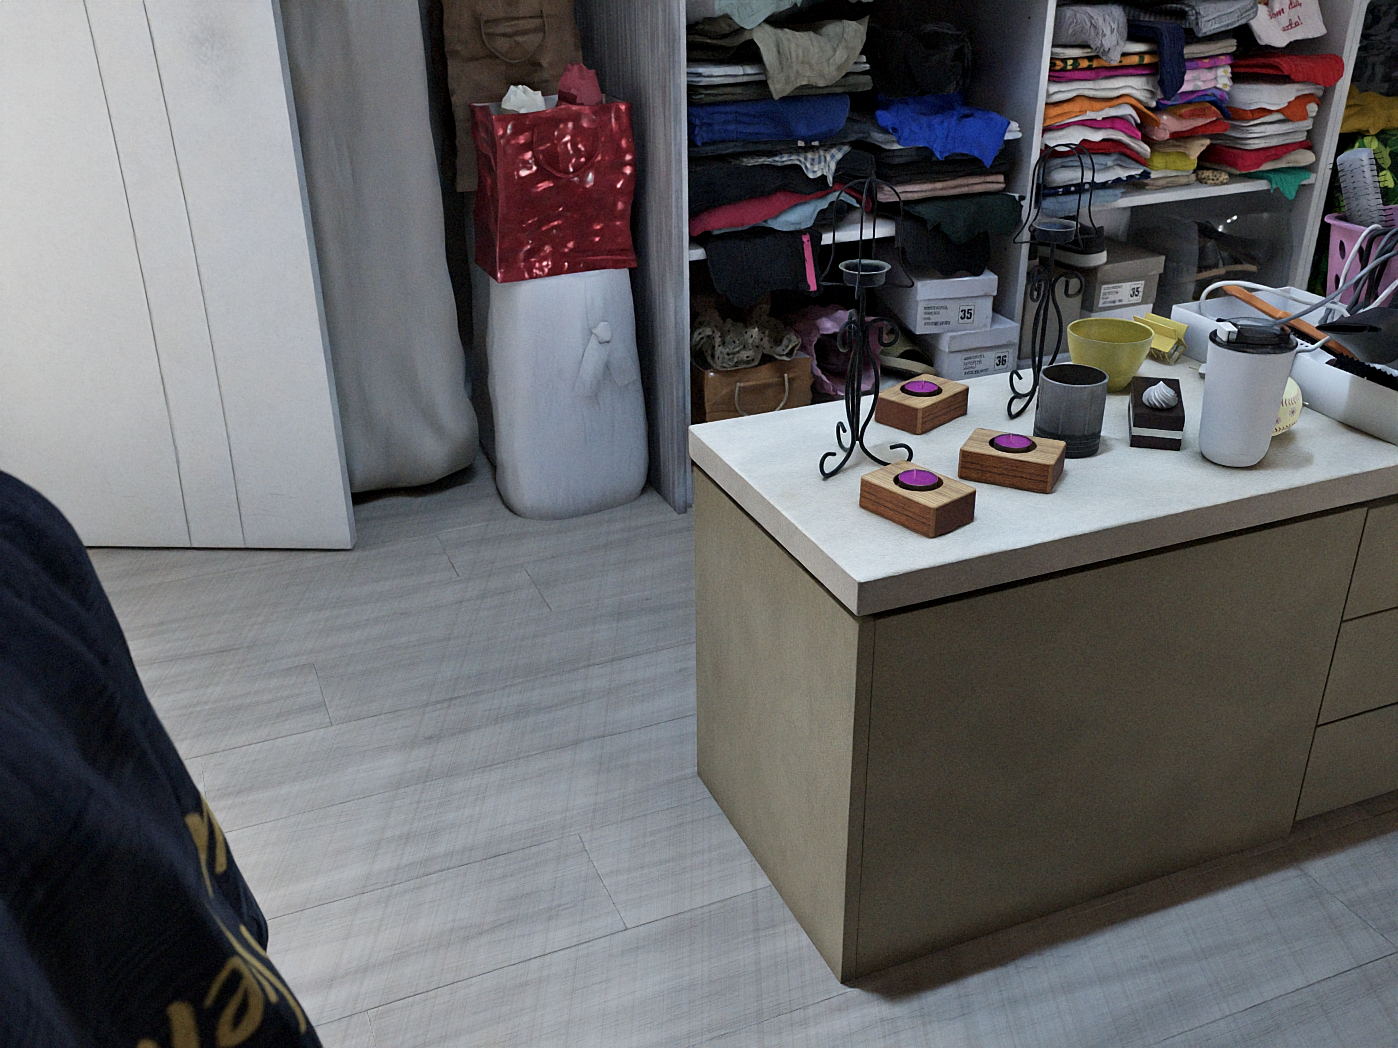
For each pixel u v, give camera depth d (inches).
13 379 87.20
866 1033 53.88
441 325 94.50
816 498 53.36
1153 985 56.14
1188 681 56.95
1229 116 104.45
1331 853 63.53
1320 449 57.34
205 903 19.89
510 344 91.52
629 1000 55.51
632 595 86.27
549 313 90.03
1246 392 53.68
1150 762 58.21
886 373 103.64
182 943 19.65
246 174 80.57
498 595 86.44
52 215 82.22
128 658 25.43
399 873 62.63
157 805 21.07
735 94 87.10
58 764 17.08
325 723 73.66
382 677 77.77
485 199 88.82
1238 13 99.56
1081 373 57.64
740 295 91.45
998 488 54.07
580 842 64.46
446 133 96.52
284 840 64.86
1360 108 108.24
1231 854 63.46
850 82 89.24
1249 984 56.20
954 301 98.70
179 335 85.35
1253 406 53.91
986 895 57.55
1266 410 54.08
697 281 101.49
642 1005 55.27
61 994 17.29
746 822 63.41
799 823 57.16
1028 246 100.36
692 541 93.13
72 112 79.40
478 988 56.20
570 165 87.29
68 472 90.06
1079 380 57.80
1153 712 56.89
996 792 55.06
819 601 51.09
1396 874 62.24
